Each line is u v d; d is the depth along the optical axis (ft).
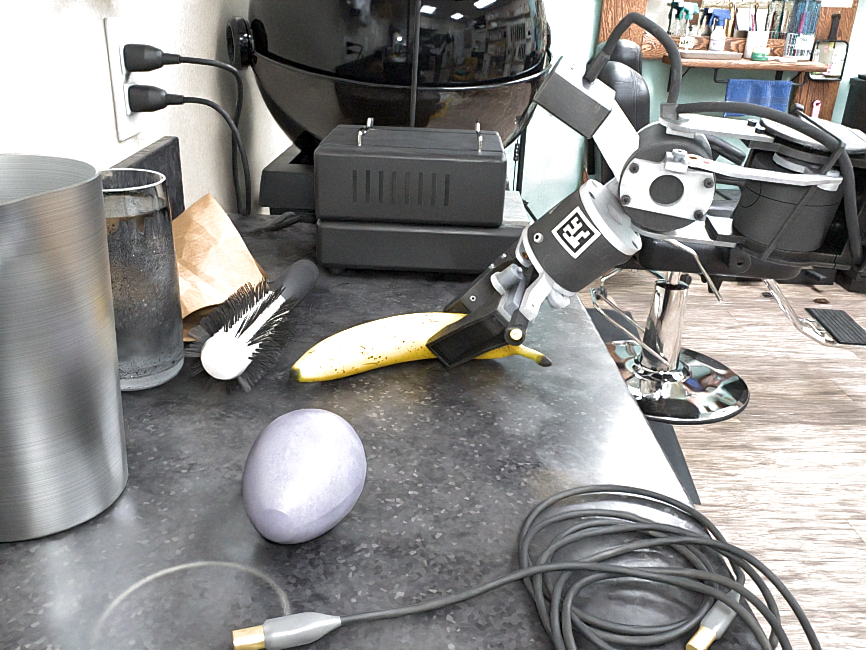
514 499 1.392
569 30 11.118
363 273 2.484
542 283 1.632
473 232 2.363
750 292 11.207
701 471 6.851
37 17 1.955
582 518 1.348
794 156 1.484
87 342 1.193
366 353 1.778
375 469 1.464
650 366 8.240
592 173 7.580
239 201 3.067
